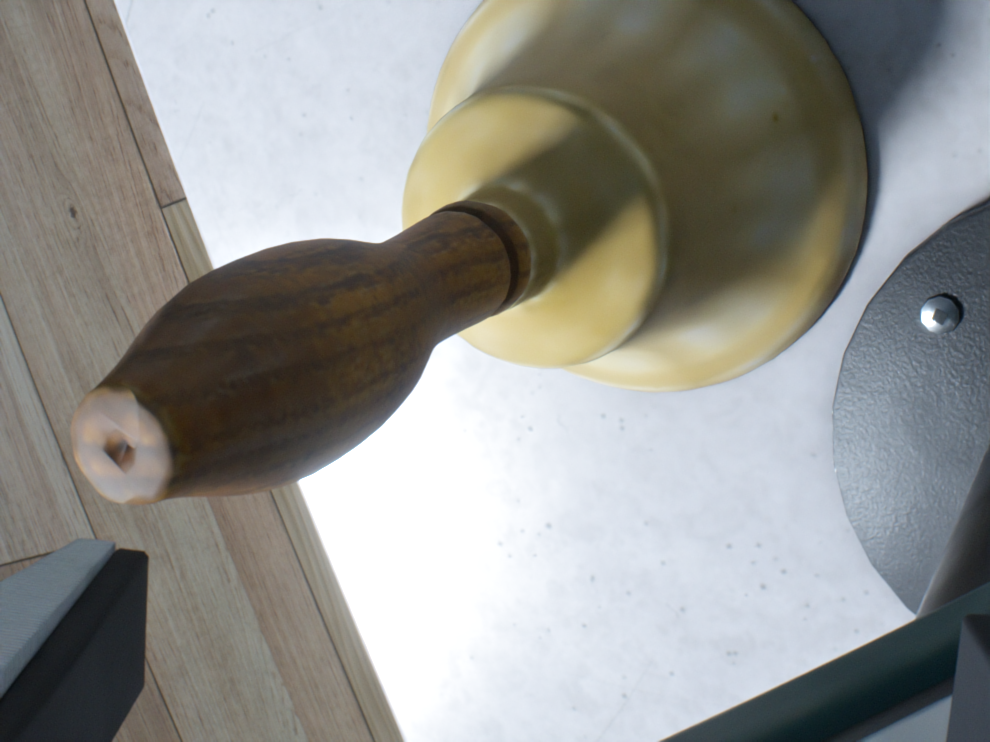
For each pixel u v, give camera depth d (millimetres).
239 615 1482
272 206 346
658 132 270
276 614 1468
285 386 181
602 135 261
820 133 295
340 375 187
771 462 314
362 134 337
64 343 1517
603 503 327
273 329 183
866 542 303
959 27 294
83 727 82
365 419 193
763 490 315
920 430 297
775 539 315
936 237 293
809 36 299
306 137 342
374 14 333
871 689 125
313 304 189
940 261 293
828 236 297
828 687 127
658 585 325
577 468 328
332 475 348
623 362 306
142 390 169
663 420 321
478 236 238
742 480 317
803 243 296
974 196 296
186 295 187
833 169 296
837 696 125
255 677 1484
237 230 350
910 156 299
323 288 193
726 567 319
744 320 298
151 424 168
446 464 338
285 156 344
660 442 322
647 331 276
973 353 293
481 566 338
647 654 327
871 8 299
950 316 292
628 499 325
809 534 313
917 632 131
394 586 346
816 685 128
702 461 319
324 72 339
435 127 273
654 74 282
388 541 345
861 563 310
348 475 347
